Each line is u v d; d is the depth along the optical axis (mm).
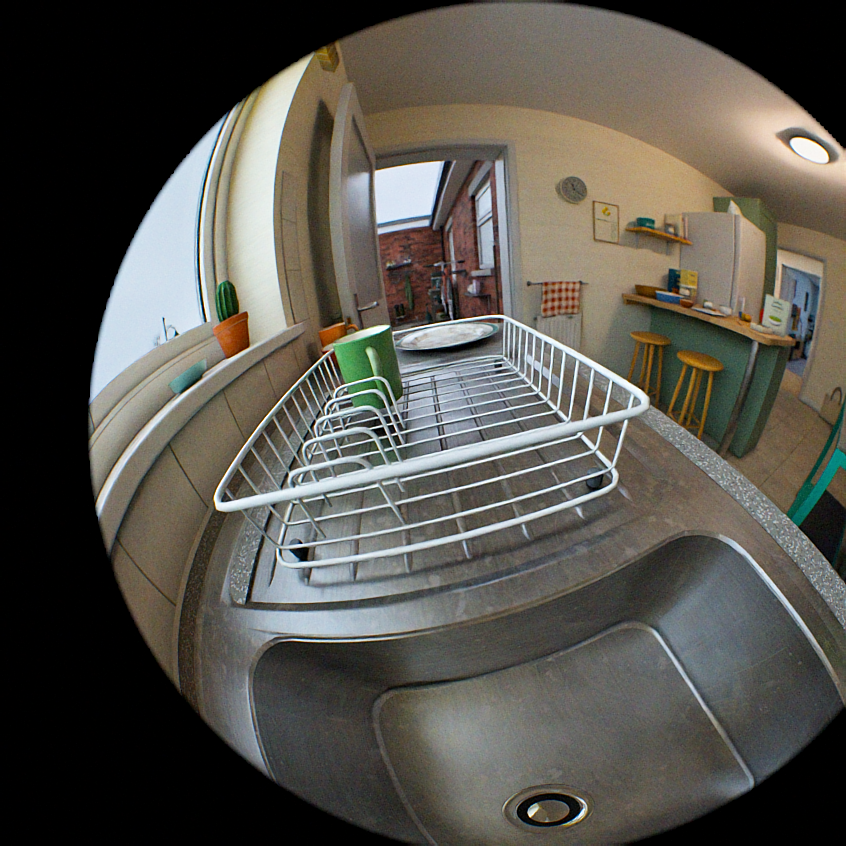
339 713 102
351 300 662
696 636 169
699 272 1684
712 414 1682
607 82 450
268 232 301
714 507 177
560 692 182
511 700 177
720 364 1268
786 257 2352
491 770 99
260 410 331
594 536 178
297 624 102
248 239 278
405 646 122
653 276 1858
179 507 107
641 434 268
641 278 1839
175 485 108
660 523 173
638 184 1360
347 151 402
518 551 172
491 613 130
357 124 386
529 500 212
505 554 171
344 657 115
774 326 1009
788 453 1447
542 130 989
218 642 53
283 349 426
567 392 366
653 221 1422
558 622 167
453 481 230
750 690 83
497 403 352
